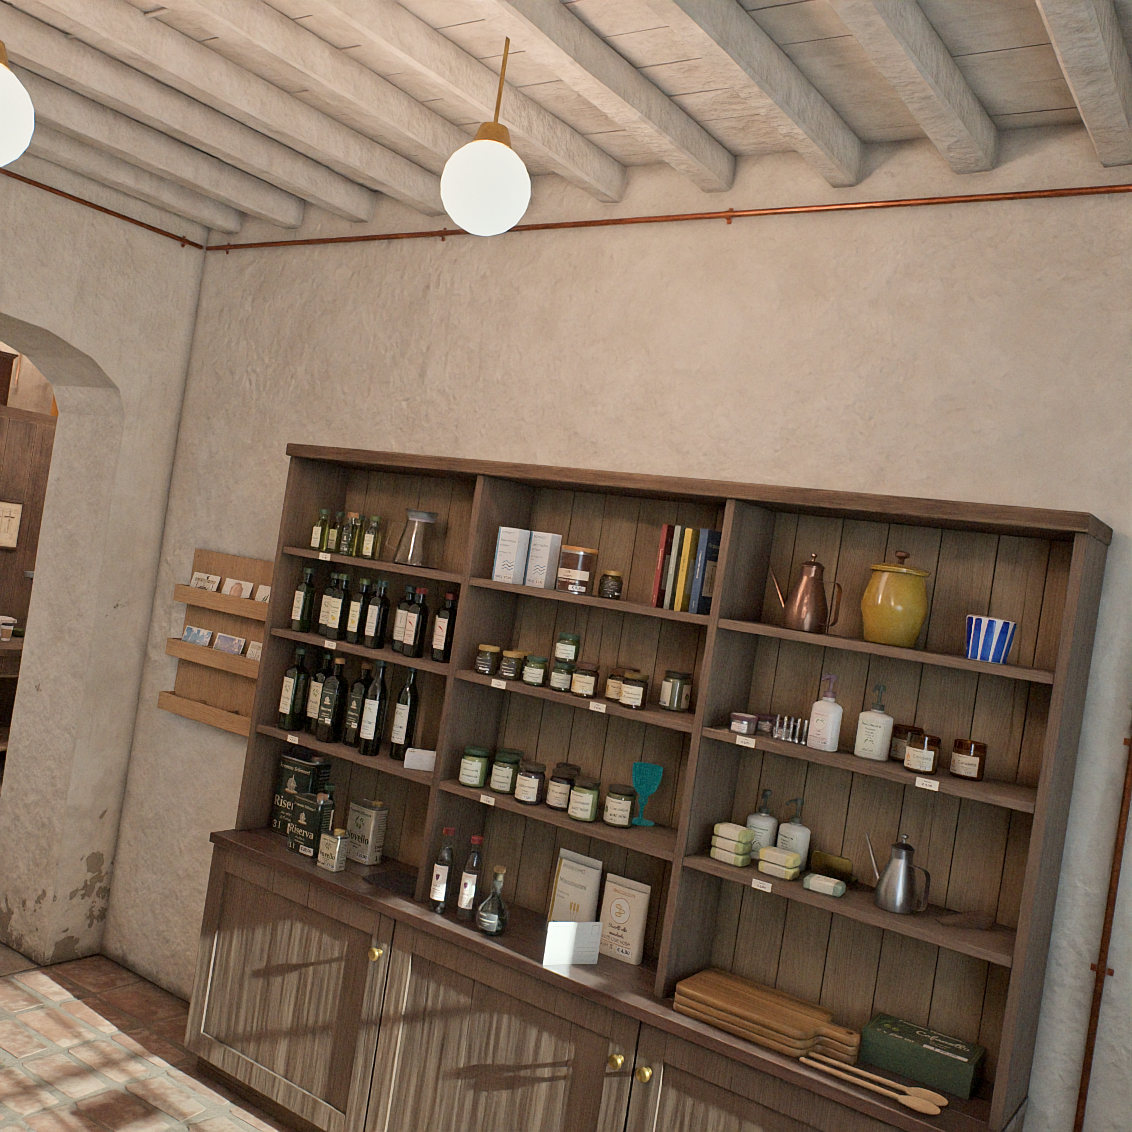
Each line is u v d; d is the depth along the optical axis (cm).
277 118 299.9
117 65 296.8
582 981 265.7
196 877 399.4
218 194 370.6
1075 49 200.5
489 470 302.9
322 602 348.5
